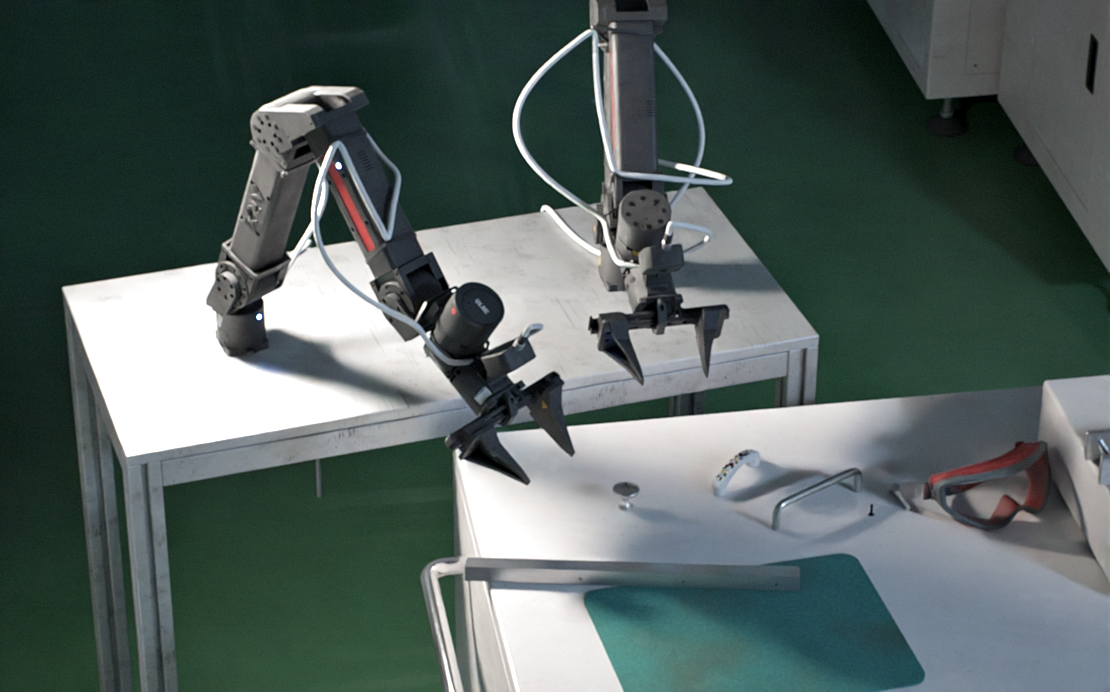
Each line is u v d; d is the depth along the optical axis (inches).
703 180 143.46
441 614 136.54
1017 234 240.33
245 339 145.55
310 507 206.99
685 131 255.33
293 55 267.50
